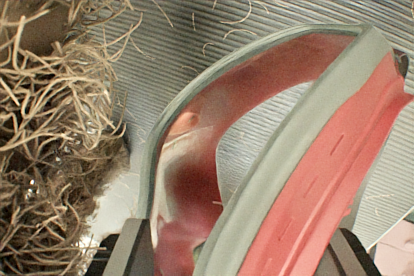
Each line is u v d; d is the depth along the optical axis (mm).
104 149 416
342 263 84
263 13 258
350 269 81
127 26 319
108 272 84
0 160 92
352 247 97
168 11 290
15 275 80
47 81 90
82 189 392
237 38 284
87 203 373
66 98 87
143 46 330
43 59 85
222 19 276
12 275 80
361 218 387
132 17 309
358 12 226
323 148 87
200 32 294
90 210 387
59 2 88
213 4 269
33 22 89
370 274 84
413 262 1034
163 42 317
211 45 299
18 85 79
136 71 359
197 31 294
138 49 335
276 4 248
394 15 215
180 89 353
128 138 456
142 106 397
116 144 435
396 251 1059
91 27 338
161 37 314
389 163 311
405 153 295
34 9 88
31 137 81
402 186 325
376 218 376
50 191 97
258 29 270
